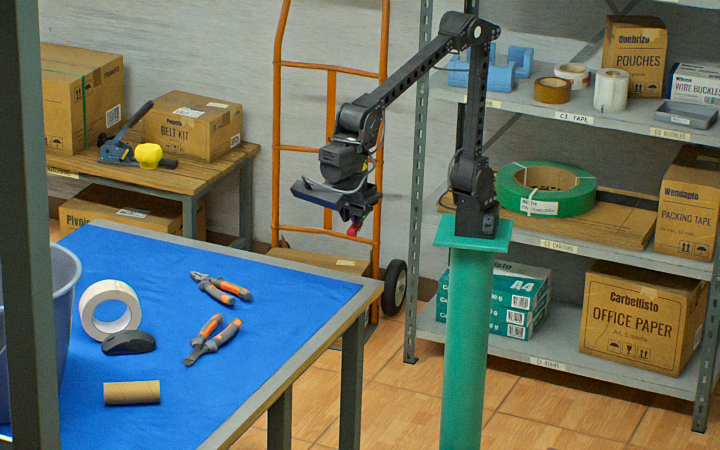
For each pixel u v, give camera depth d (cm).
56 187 583.4
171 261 362.7
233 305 343.6
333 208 327.0
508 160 505.4
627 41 448.3
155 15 539.0
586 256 506.6
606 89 442.1
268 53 526.6
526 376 491.9
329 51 517.1
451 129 509.5
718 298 446.5
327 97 495.2
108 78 535.5
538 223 464.3
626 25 449.1
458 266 385.7
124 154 515.3
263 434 456.0
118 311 339.3
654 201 479.9
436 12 496.8
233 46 531.0
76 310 339.1
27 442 222.8
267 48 526.0
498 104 452.4
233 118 528.2
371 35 508.8
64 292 287.1
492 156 507.2
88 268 357.9
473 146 372.4
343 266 503.0
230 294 348.4
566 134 494.1
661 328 464.1
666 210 448.4
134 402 303.2
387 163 523.6
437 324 493.8
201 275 353.3
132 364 318.5
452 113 507.3
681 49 469.4
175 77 544.8
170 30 538.7
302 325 336.2
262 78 531.0
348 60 515.5
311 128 530.4
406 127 515.8
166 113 522.1
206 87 541.2
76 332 330.0
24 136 203.5
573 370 474.1
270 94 532.0
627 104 450.8
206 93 542.1
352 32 511.2
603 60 461.6
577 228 460.0
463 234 382.2
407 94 511.3
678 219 448.1
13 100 201.7
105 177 513.4
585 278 469.9
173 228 528.3
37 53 202.6
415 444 453.7
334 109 496.1
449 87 459.2
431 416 468.2
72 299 294.5
